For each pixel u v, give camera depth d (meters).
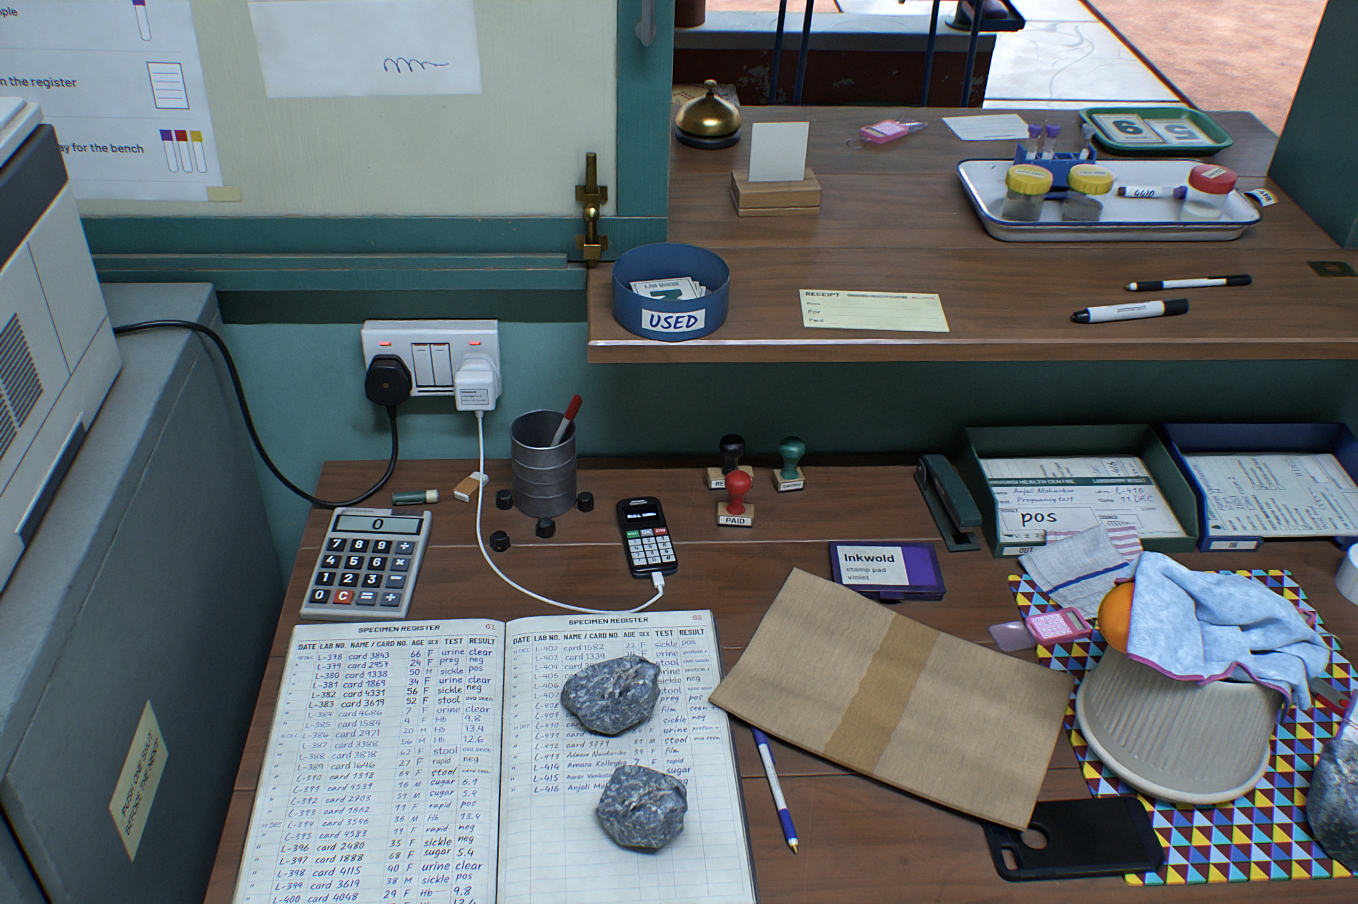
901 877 1.000
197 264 1.217
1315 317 1.213
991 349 1.165
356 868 0.973
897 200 1.391
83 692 0.897
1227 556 1.326
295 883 0.961
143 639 1.018
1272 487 1.396
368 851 0.986
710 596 1.254
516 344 1.350
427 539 1.296
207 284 1.213
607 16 1.102
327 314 1.313
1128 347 1.173
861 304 1.202
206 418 1.191
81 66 1.102
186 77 1.114
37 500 0.910
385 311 1.315
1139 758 1.041
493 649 1.169
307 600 1.213
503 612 1.227
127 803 0.977
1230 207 1.369
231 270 1.223
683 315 1.122
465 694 1.120
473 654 1.159
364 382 1.370
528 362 1.366
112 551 0.955
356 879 0.966
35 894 0.853
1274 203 1.417
